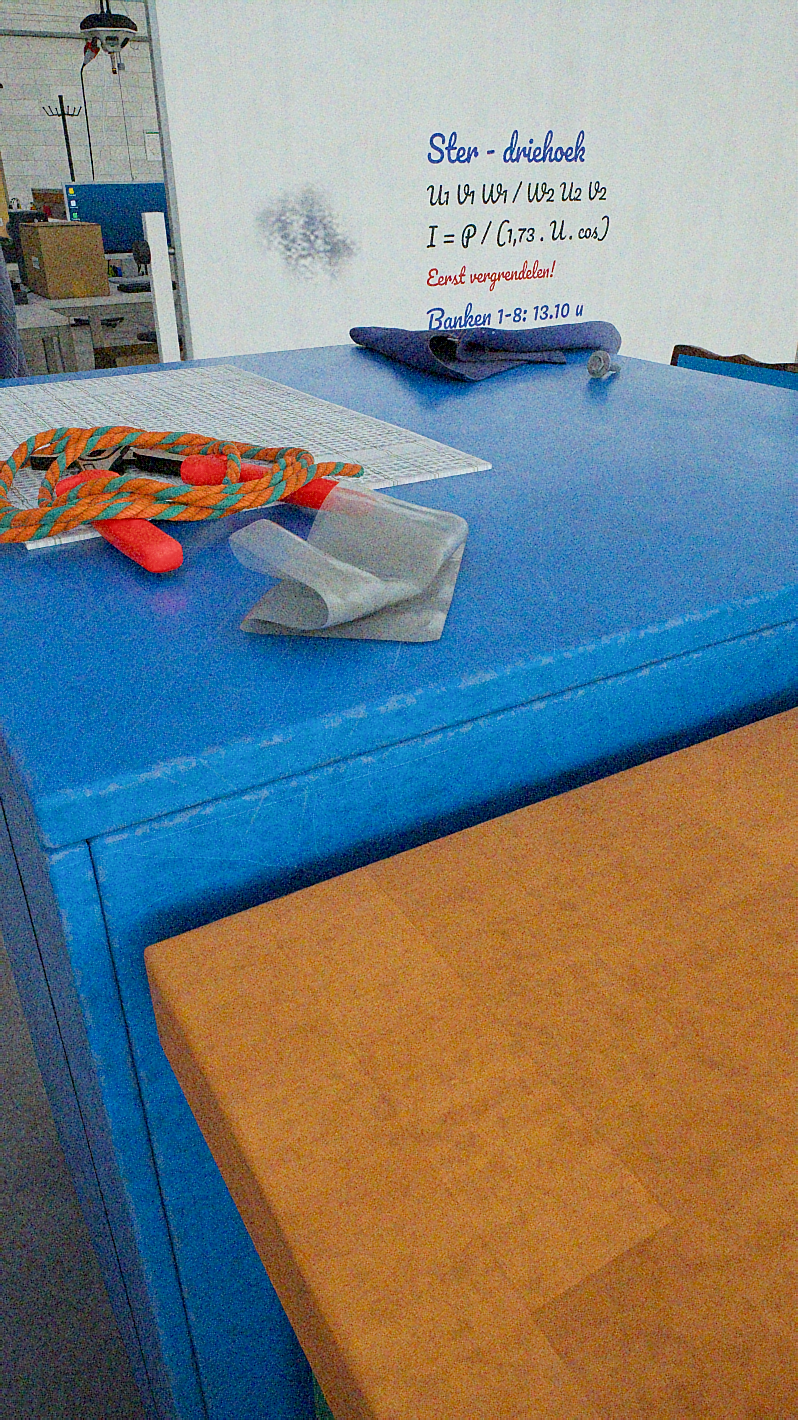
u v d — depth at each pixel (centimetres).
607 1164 24.0
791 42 254.6
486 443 67.6
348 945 31.0
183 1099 38.0
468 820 39.5
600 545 48.9
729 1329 20.6
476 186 227.1
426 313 234.3
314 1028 28.0
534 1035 27.7
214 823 33.1
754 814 37.0
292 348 221.0
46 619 41.7
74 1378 107.1
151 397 81.7
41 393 83.8
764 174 268.3
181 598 43.5
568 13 220.9
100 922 32.5
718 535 50.0
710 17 239.5
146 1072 36.4
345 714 34.2
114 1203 47.4
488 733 38.0
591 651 39.0
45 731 33.2
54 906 32.1
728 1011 28.3
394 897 33.0
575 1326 20.7
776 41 252.1
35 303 365.6
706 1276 21.6
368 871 34.2
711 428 70.6
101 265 379.7
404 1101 25.7
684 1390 19.6
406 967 30.1
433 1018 28.3
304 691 35.6
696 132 251.4
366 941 31.1
